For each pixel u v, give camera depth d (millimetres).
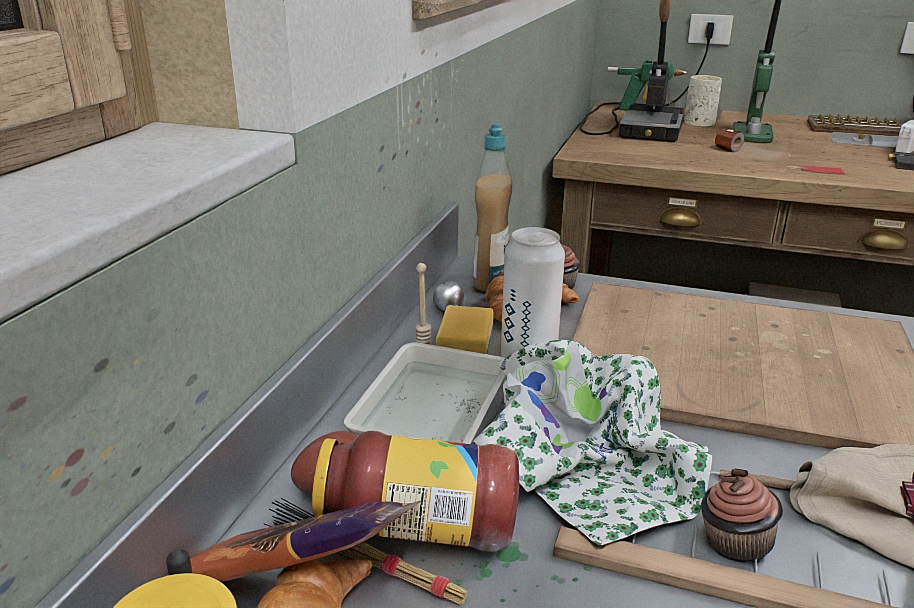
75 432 504
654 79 2018
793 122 2207
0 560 460
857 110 2238
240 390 692
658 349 931
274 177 694
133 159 636
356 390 875
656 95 2034
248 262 673
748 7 2214
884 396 842
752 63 2272
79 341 495
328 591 563
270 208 695
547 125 1860
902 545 641
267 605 537
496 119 1399
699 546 659
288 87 701
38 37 579
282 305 742
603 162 1827
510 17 1389
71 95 617
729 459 767
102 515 541
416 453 624
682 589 616
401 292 1002
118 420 542
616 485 714
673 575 614
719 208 1827
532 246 818
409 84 971
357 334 883
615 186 1884
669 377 874
